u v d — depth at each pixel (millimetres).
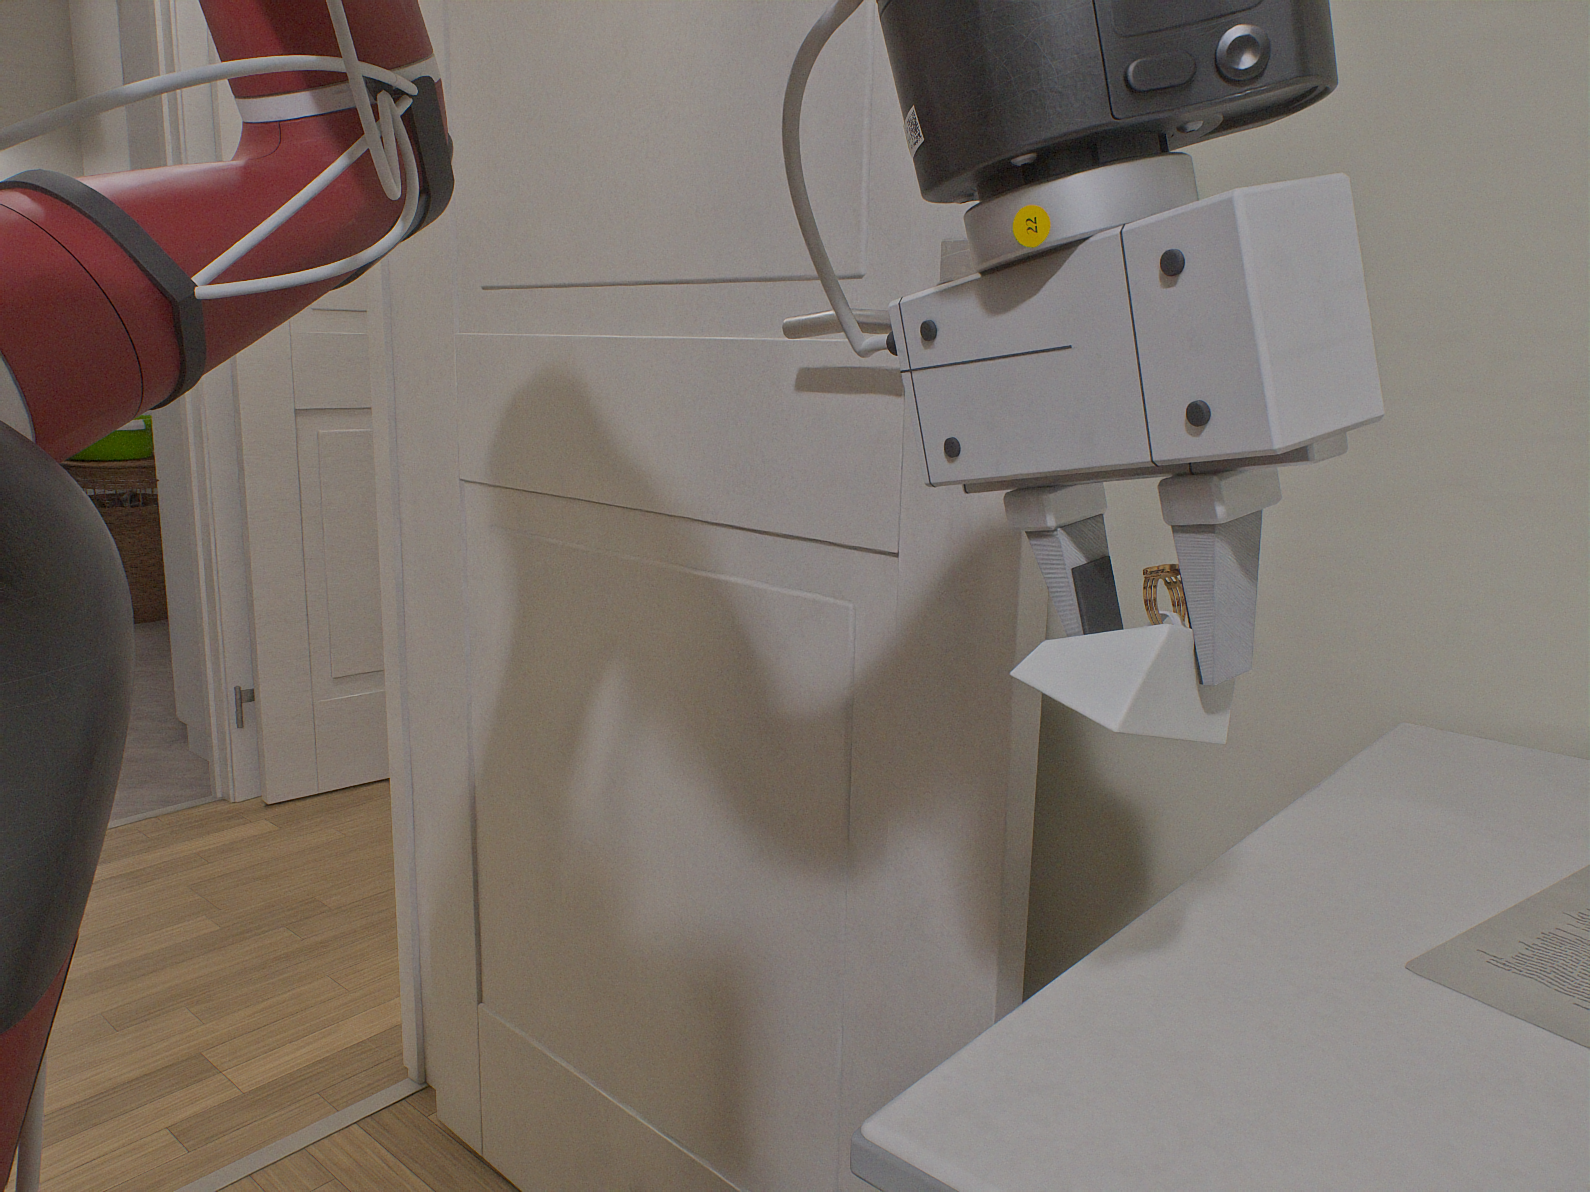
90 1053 1718
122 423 509
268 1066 1696
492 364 1259
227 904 2174
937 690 903
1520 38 742
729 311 1014
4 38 4745
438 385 1339
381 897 2213
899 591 916
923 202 854
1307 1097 405
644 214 1066
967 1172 365
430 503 1384
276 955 1999
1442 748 768
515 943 1383
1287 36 276
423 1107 1612
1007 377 331
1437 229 787
